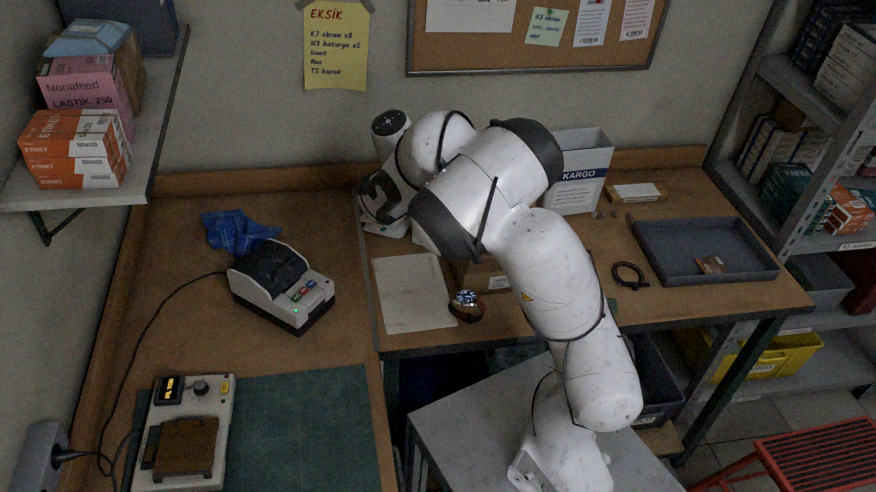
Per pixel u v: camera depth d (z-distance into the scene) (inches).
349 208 63.43
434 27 56.02
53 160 33.91
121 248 53.21
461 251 29.77
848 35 55.49
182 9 51.63
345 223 61.66
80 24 40.06
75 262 44.60
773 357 81.64
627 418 33.10
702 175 71.87
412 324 52.54
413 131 32.30
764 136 67.76
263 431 44.15
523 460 43.56
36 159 33.75
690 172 72.17
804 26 63.81
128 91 40.12
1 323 33.93
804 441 63.63
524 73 61.67
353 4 53.88
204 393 44.46
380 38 56.47
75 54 38.22
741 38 63.43
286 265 49.64
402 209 44.90
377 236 60.53
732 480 75.50
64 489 37.64
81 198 34.87
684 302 56.49
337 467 42.53
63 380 41.09
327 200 64.16
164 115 41.70
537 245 28.56
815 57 60.65
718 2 60.15
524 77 61.98
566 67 61.34
